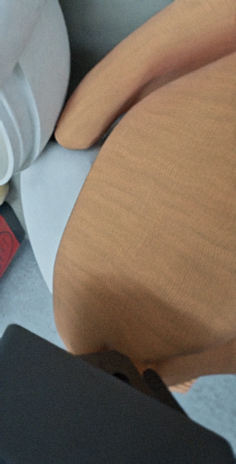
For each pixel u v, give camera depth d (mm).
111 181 88
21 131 93
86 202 91
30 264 422
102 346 84
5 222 347
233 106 69
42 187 144
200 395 262
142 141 85
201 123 74
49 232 150
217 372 81
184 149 77
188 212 75
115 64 88
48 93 93
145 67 84
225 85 71
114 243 85
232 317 66
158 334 73
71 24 109
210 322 67
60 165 120
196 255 72
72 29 110
